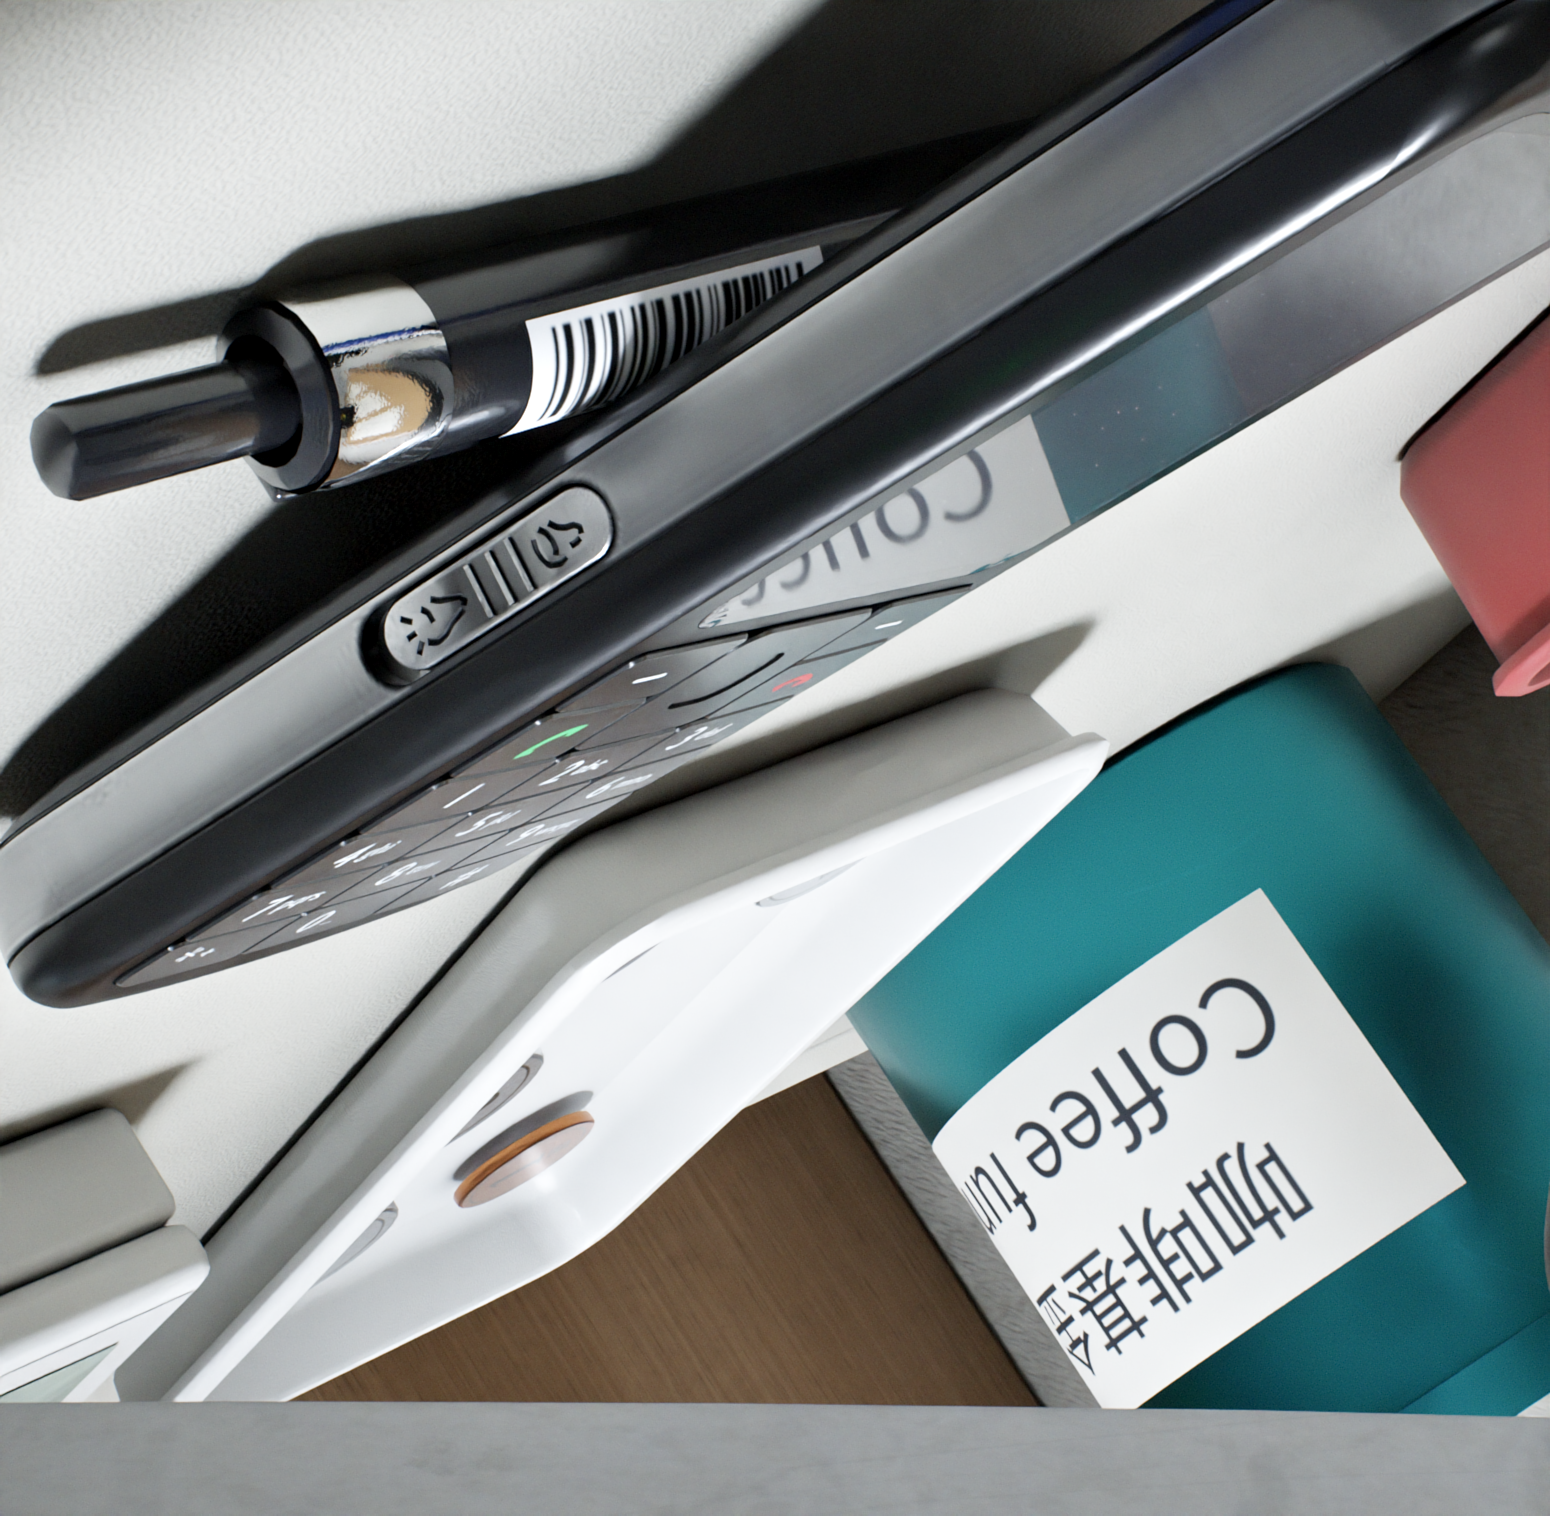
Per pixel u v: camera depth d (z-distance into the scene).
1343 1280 0.425
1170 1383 0.441
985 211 0.185
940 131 0.227
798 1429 0.104
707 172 0.211
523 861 0.323
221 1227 0.382
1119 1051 0.436
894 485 0.192
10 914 0.226
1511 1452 0.103
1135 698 0.420
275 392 0.186
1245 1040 0.432
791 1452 0.102
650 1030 0.415
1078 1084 0.439
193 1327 0.383
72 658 0.219
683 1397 0.582
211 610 0.226
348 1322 0.425
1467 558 0.379
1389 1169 0.427
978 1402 0.615
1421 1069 0.431
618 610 0.200
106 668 0.224
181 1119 0.333
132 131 0.167
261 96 0.172
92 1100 0.309
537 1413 0.105
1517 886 0.523
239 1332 0.371
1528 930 0.457
